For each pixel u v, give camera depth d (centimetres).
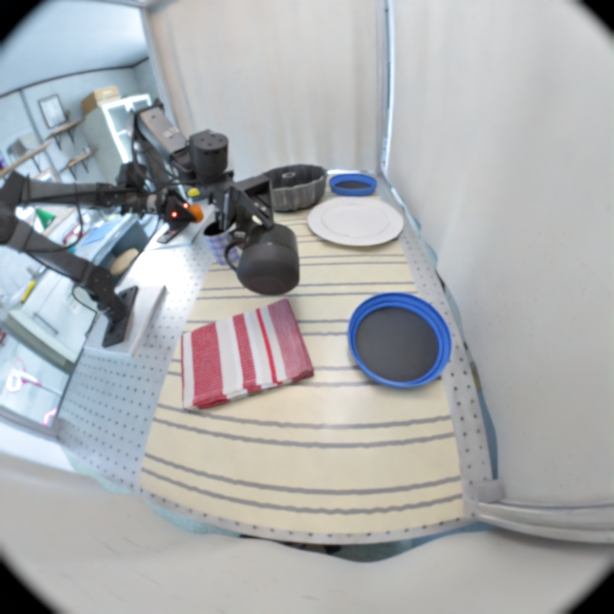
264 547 17.1
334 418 30.2
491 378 27.2
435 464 23.8
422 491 21.7
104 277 37.1
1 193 11.3
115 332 40.9
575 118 7.8
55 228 111.7
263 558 14.5
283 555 16.2
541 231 17.4
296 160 87.2
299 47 49.3
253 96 64.8
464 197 32.2
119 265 143.7
